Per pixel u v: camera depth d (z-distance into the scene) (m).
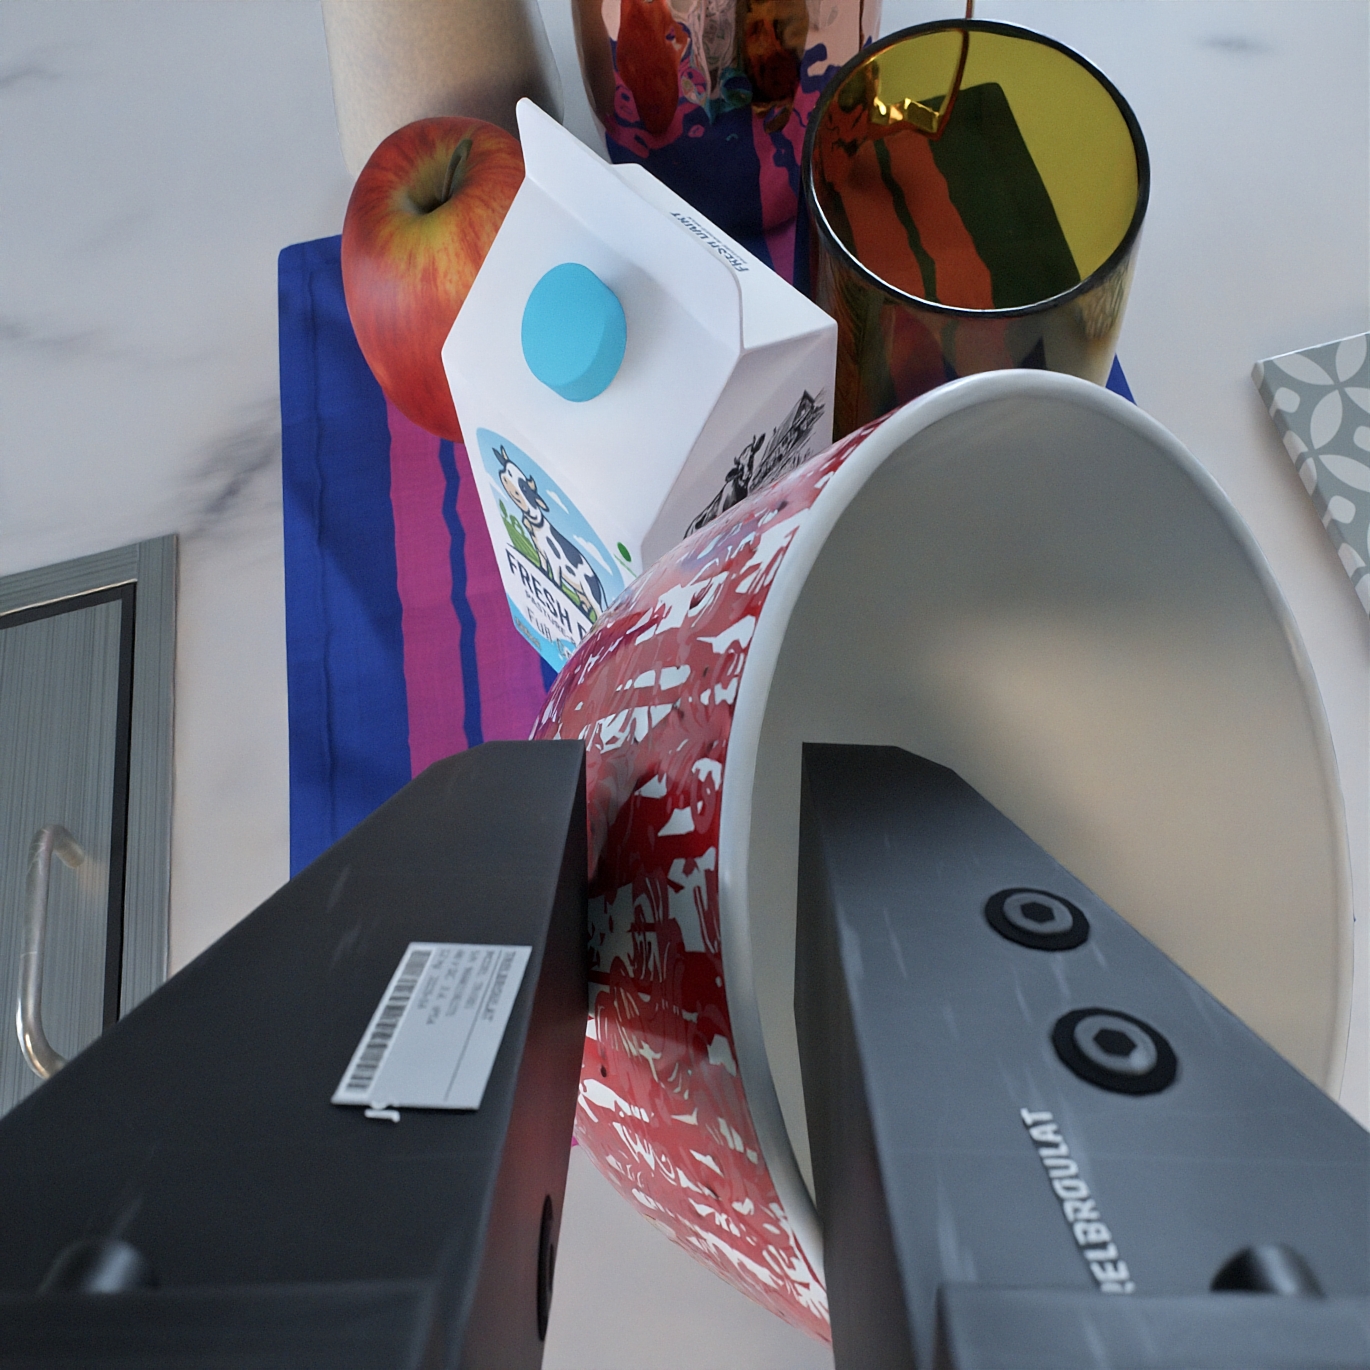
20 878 0.291
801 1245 0.101
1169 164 0.381
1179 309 0.355
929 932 0.093
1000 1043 0.082
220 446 0.348
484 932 0.092
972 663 0.182
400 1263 0.064
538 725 0.161
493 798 0.111
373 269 0.299
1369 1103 0.258
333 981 0.086
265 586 0.326
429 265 0.293
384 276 0.298
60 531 0.337
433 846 0.103
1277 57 0.400
